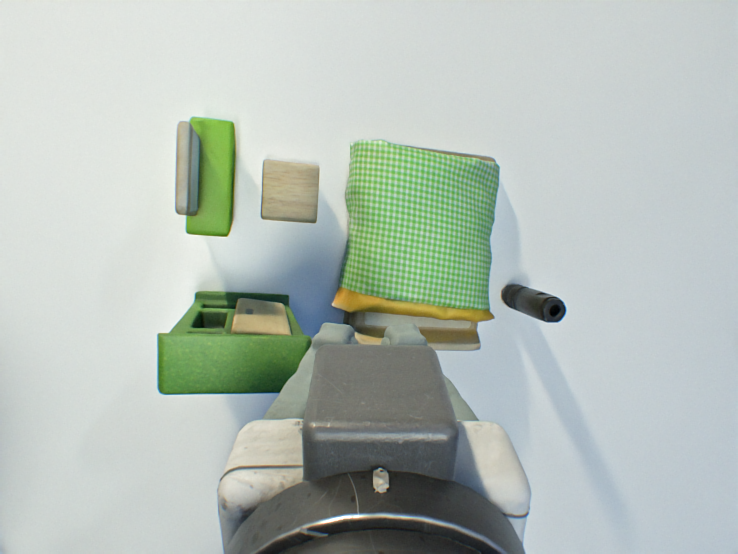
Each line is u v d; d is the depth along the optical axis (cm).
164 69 29.9
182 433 33.2
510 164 36.6
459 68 34.6
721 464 46.2
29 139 28.7
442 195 32.0
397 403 9.9
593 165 38.4
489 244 35.0
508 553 8.9
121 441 32.3
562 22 36.1
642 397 42.7
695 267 42.3
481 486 10.8
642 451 43.6
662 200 40.4
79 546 32.5
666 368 43.0
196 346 21.9
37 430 30.9
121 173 30.1
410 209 31.6
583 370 40.8
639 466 43.7
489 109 35.6
